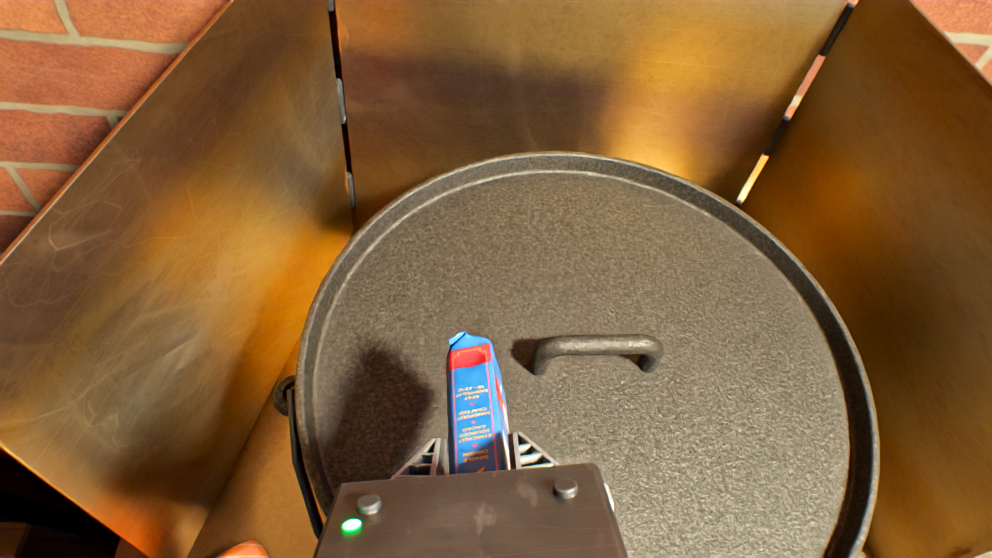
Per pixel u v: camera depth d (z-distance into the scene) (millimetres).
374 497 166
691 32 472
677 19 464
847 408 401
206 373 421
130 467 362
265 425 525
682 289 433
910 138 426
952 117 395
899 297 454
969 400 413
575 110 529
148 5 525
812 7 456
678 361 401
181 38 550
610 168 484
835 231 503
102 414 325
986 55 567
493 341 396
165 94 307
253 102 388
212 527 478
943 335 425
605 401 379
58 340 281
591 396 380
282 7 391
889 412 478
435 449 240
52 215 259
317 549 151
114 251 301
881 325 473
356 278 416
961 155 393
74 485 318
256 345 487
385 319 400
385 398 371
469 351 301
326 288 395
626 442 368
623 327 409
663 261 445
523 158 473
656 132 548
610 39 477
